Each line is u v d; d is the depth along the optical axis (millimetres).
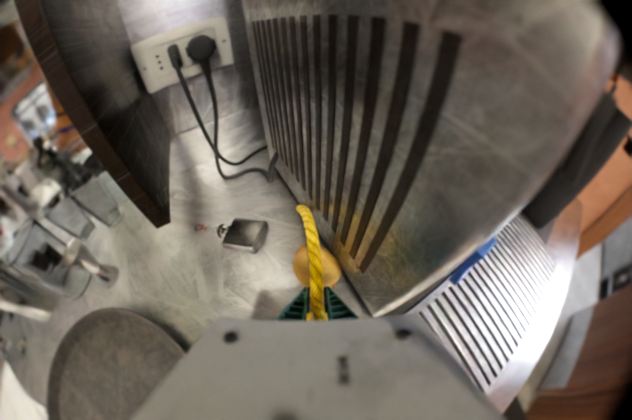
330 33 78
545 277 158
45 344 163
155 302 229
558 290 165
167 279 249
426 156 68
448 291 180
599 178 179
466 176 55
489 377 116
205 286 242
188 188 354
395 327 72
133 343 190
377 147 94
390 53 58
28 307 149
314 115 137
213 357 60
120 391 148
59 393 117
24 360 127
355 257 173
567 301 706
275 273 249
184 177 376
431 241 83
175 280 248
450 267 78
